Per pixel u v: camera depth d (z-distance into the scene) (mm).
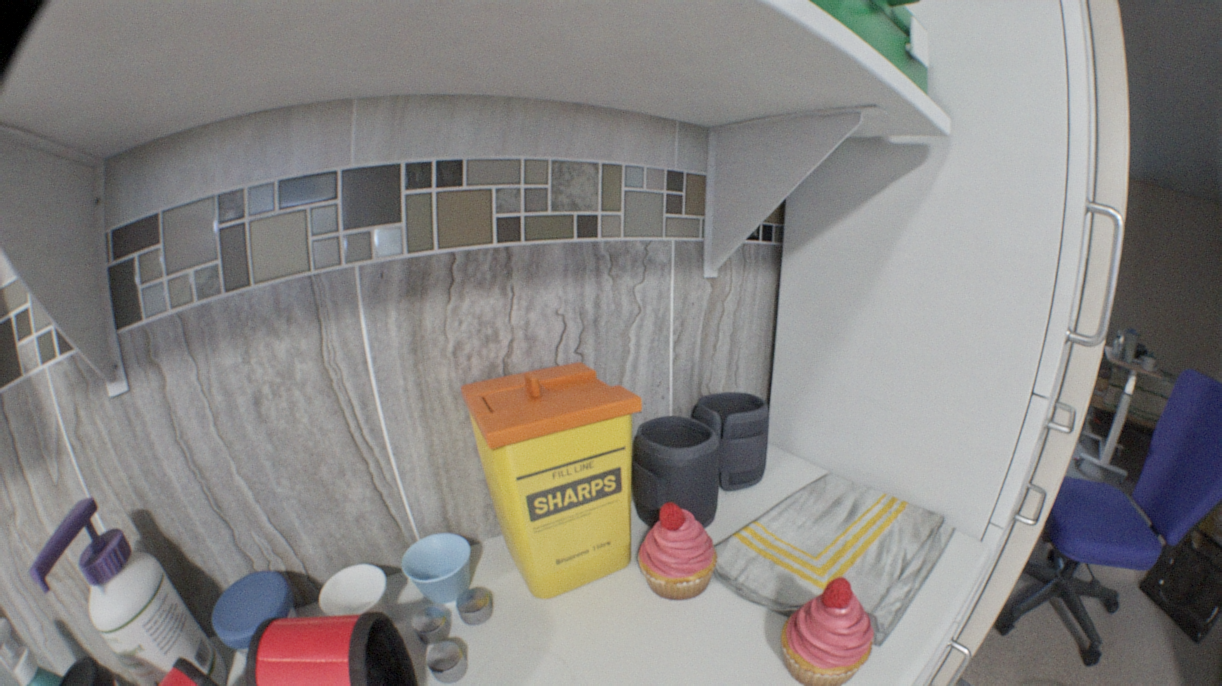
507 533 328
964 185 344
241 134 138
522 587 341
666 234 425
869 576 367
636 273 418
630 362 449
